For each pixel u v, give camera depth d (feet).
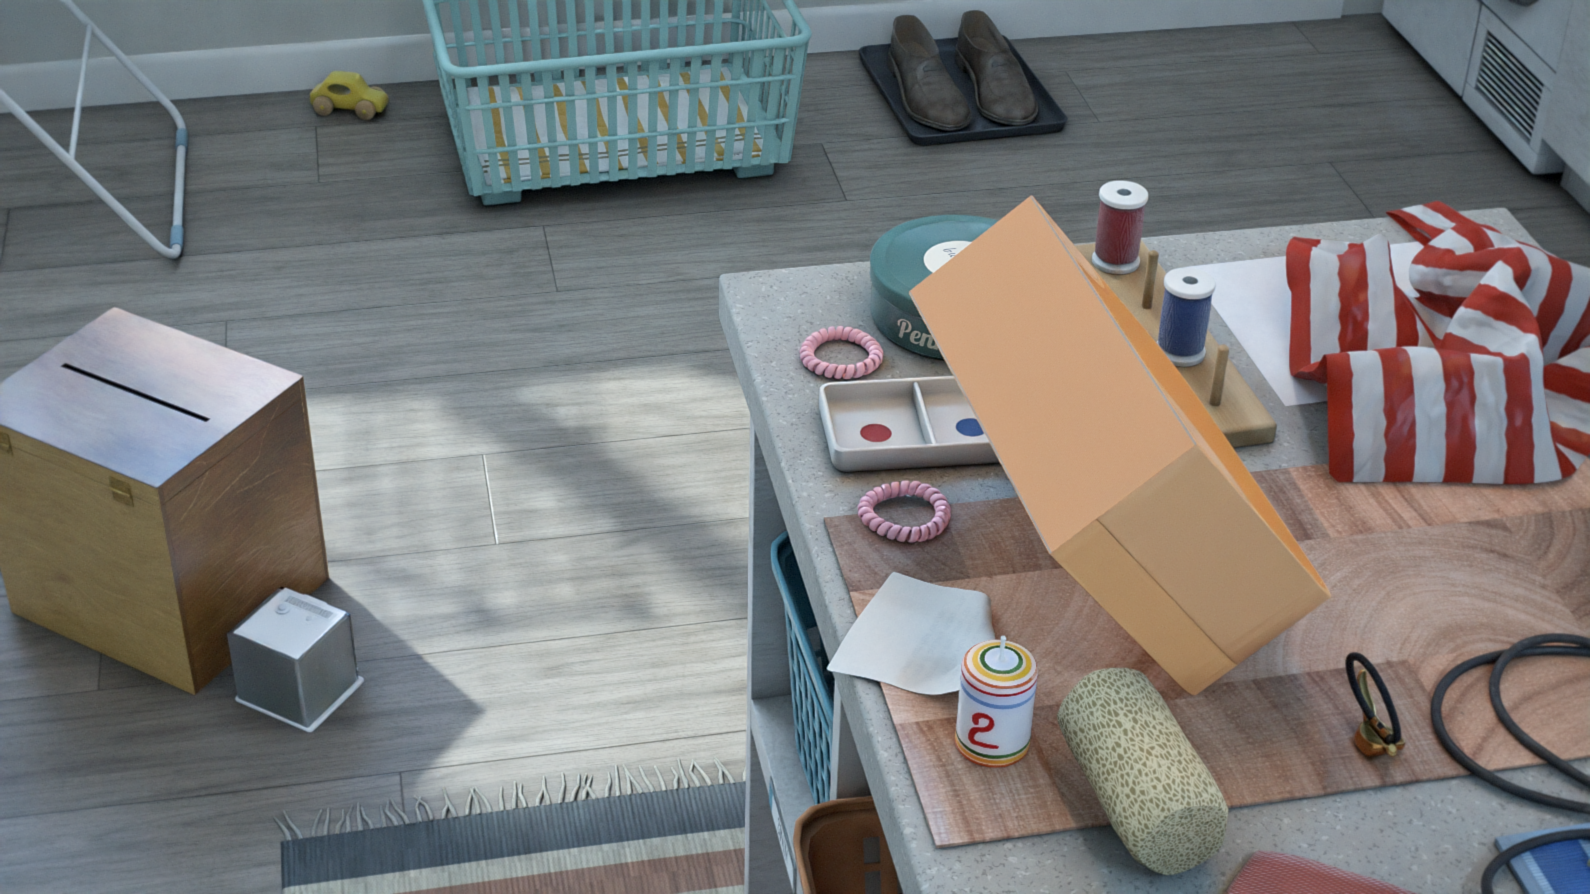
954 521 4.430
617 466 9.601
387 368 10.172
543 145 11.134
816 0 12.750
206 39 12.152
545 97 10.969
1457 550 4.387
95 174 11.577
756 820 6.095
